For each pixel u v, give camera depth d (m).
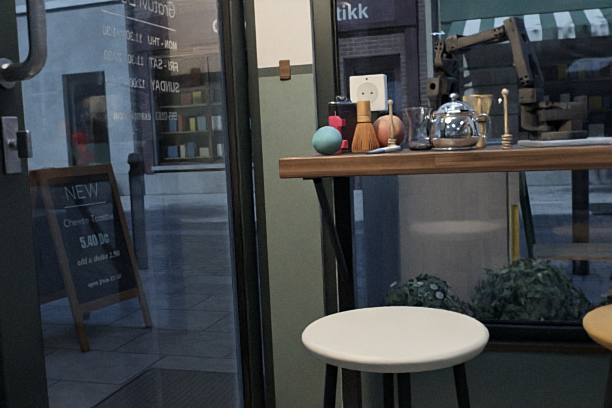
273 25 1.787
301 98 1.785
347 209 1.623
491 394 1.713
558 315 1.869
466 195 2.407
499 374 1.702
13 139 0.963
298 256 1.832
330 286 1.834
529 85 1.342
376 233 2.668
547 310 1.826
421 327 1.183
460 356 1.042
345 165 1.336
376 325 1.210
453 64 1.498
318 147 1.406
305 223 1.816
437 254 2.406
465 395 1.175
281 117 1.806
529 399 1.685
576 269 4.500
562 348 1.632
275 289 1.861
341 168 1.339
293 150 1.806
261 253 1.867
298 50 1.774
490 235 2.435
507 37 1.385
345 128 1.567
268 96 1.811
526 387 1.685
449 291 2.018
